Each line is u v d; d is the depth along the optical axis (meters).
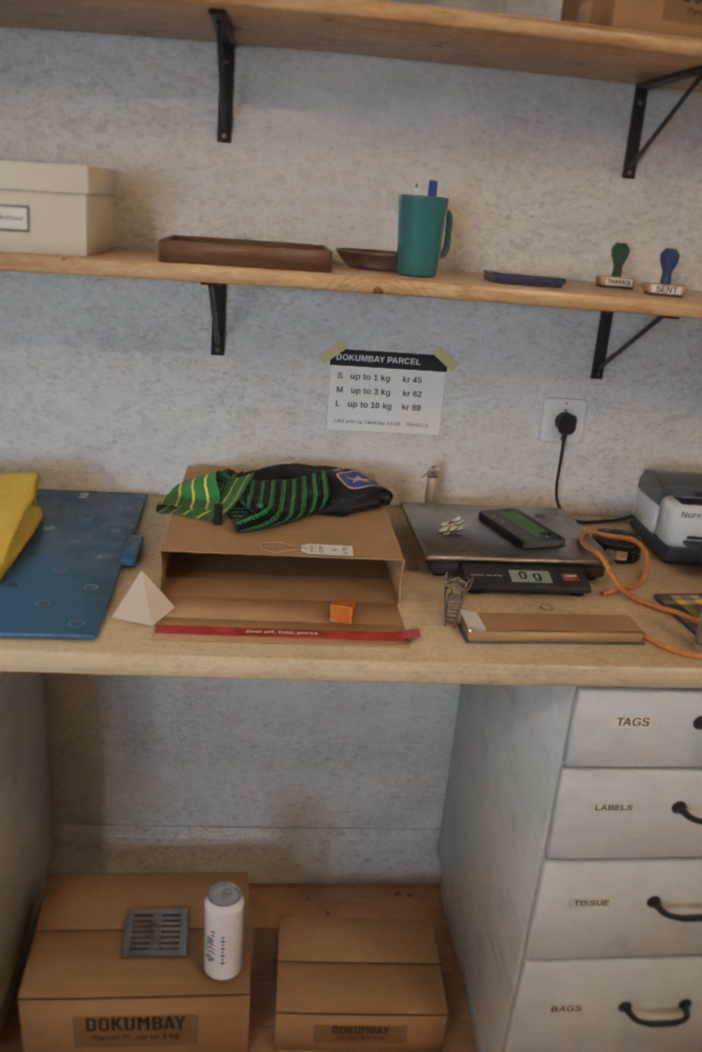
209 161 1.412
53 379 1.512
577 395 1.598
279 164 1.422
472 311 1.530
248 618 1.150
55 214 1.172
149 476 1.586
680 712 1.148
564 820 1.194
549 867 1.221
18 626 1.064
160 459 1.577
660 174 1.474
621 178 1.471
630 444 1.639
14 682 1.481
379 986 1.548
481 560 1.318
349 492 1.435
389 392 1.566
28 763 1.592
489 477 1.639
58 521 1.406
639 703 1.137
